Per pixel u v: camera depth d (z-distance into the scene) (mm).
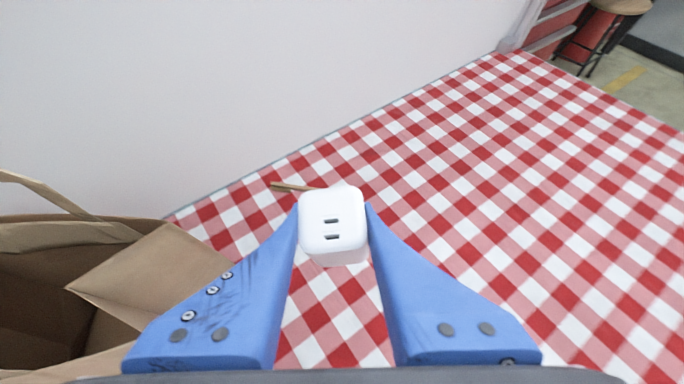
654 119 685
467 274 475
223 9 348
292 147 615
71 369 180
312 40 454
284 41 426
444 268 481
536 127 669
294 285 465
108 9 287
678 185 576
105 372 199
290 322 434
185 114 415
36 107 308
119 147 392
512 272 477
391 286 95
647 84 2023
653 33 2127
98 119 352
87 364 181
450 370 61
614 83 2028
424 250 499
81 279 204
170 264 258
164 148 434
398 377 60
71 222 238
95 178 403
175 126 420
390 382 59
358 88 606
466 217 535
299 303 449
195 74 383
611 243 506
